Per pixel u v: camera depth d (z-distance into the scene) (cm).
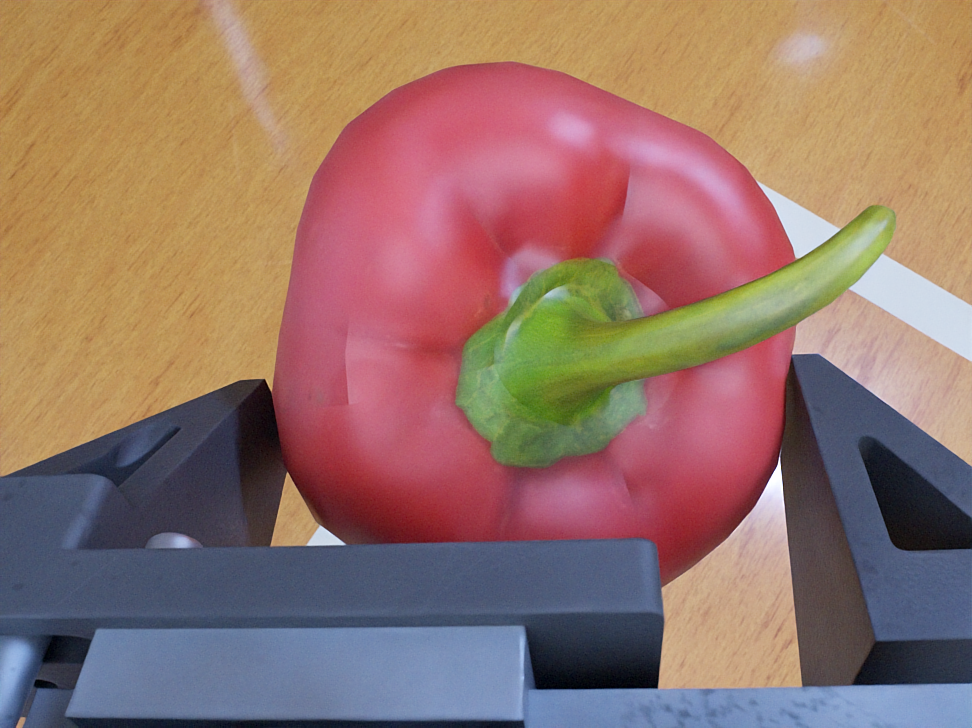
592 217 10.9
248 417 12.3
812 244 53.0
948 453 10.6
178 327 51.8
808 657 11.9
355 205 10.2
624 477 11.8
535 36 57.8
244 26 58.3
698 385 11.6
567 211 10.7
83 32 58.4
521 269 11.0
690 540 11.9
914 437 10.9
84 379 50.9
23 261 53.2
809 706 7.0
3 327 51.9
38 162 55.3
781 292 9.0
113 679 7.2
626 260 11.3
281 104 56.4
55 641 8.4
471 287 10.5
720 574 47.1
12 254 53.4
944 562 9.5
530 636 7.3
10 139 55.9
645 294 11.5
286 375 11.1
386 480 10.5
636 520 11.7
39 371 51.1
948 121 55.6
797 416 12.0
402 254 10.0
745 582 47.0
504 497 11.2
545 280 11.0
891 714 6.9
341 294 10.3
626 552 7.3
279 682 7.1
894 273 52.4
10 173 55.1
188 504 10.3
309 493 11.2
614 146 10.7
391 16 58.4
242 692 7.0
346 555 7.6
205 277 52.8
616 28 57.9
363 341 10.3
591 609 7.0
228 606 7.3
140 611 7.4
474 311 10.6
